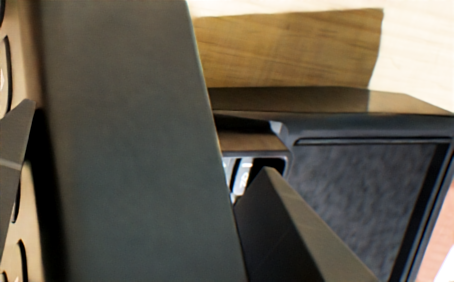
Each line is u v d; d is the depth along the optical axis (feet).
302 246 0.331
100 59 0.369
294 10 1.105
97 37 0.375
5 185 0.299
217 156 0.358
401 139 1.091
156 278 0.320
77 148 0.341
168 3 0.397
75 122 0.348
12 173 0.307
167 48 0.382
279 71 1.134
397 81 1.284
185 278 0.323
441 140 1.128
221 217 0.342
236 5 1.045
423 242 1.193
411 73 1.295
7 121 0.335
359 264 0.330
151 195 0.339
